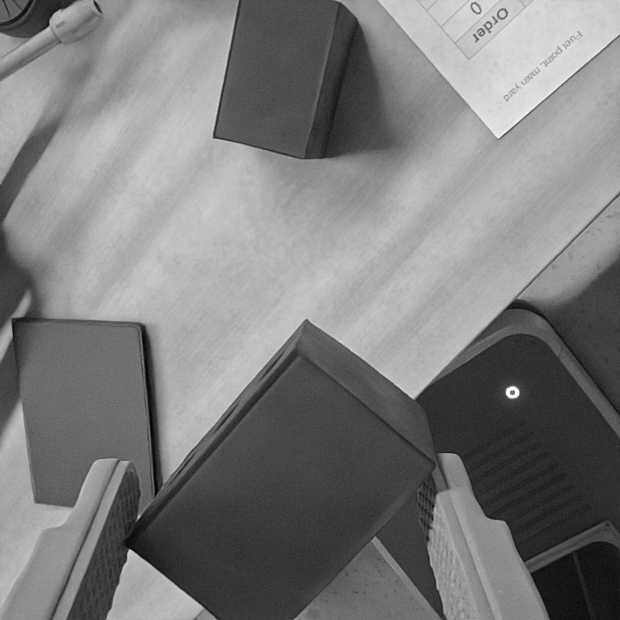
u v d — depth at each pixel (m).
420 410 0.214
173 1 0.374
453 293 0.376
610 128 0.339
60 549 0.158
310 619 1.539
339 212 0.380
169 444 0.441
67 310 0.435
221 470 0.178
